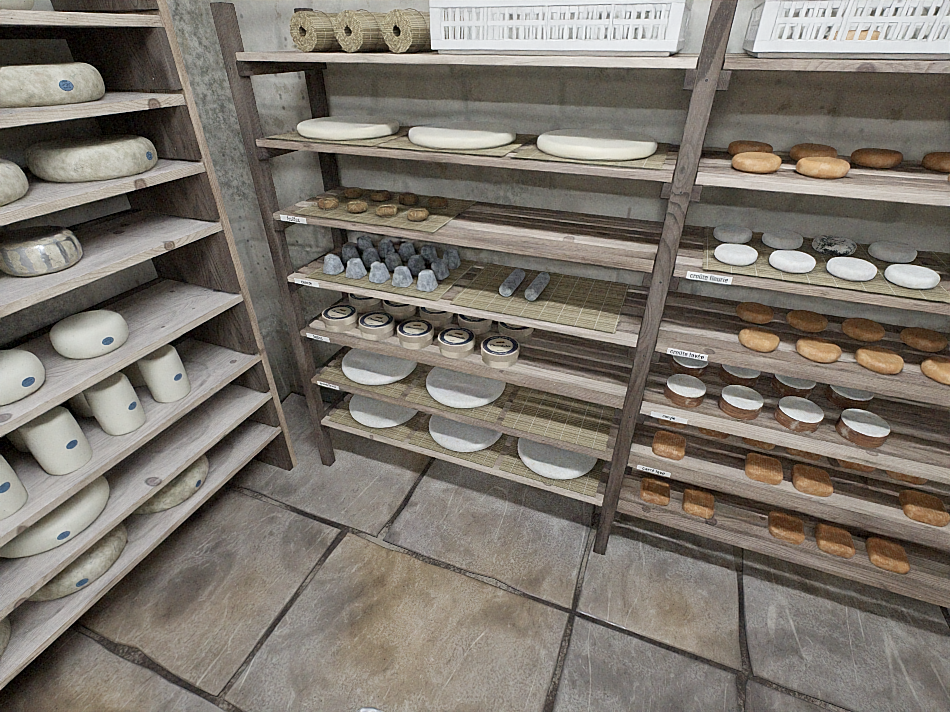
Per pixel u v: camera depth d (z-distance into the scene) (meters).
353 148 1.479
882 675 1.637
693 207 1.617
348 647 1.712
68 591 1.562
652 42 1.081
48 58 1.532
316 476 2.379
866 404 1.551
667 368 1.768
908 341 1.429
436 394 1.975
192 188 1.671
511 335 1.897
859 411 1.483
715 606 1.835
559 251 1.419
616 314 1.593
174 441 1.902
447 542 2.068
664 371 1.752
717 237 1.474
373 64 1.765
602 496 1.891
